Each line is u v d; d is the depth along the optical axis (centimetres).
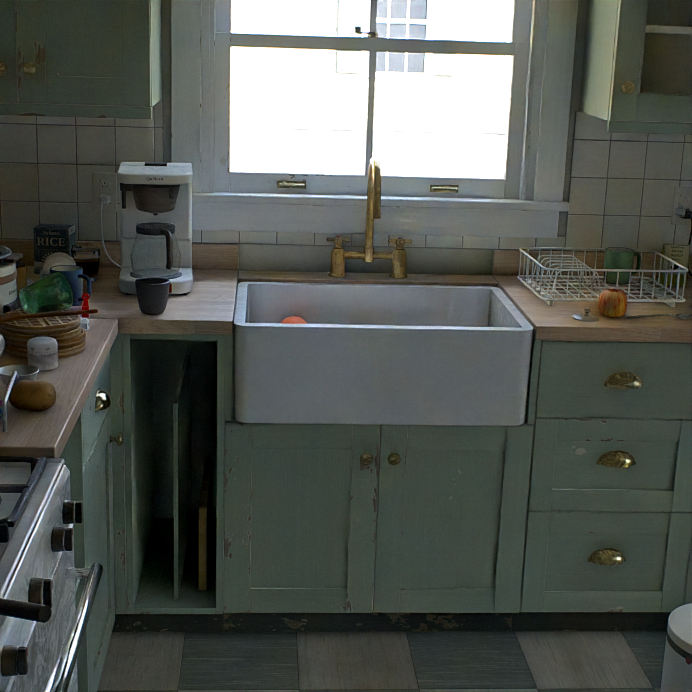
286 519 319.3
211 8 343.3
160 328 301.2
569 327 307.9
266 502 317.7
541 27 350.5
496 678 316.7
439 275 363.3
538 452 318.0
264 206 357.3
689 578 330.5
